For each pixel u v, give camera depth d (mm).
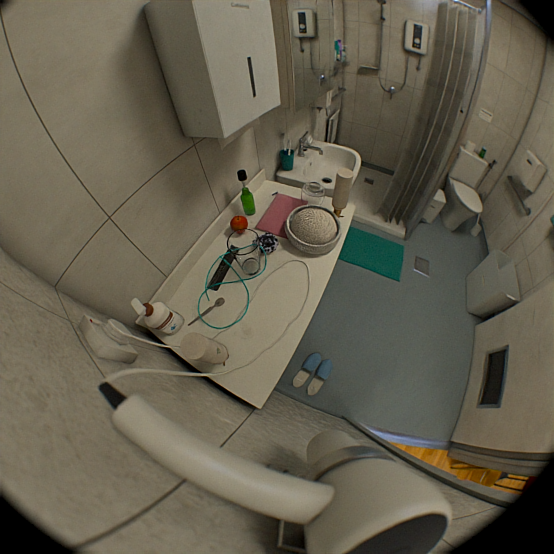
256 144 752
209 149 549
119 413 75
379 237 1641
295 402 864
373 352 1128
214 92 310
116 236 391
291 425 421
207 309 581
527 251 650
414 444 649
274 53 381
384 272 1445
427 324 1144
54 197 231
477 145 1100
